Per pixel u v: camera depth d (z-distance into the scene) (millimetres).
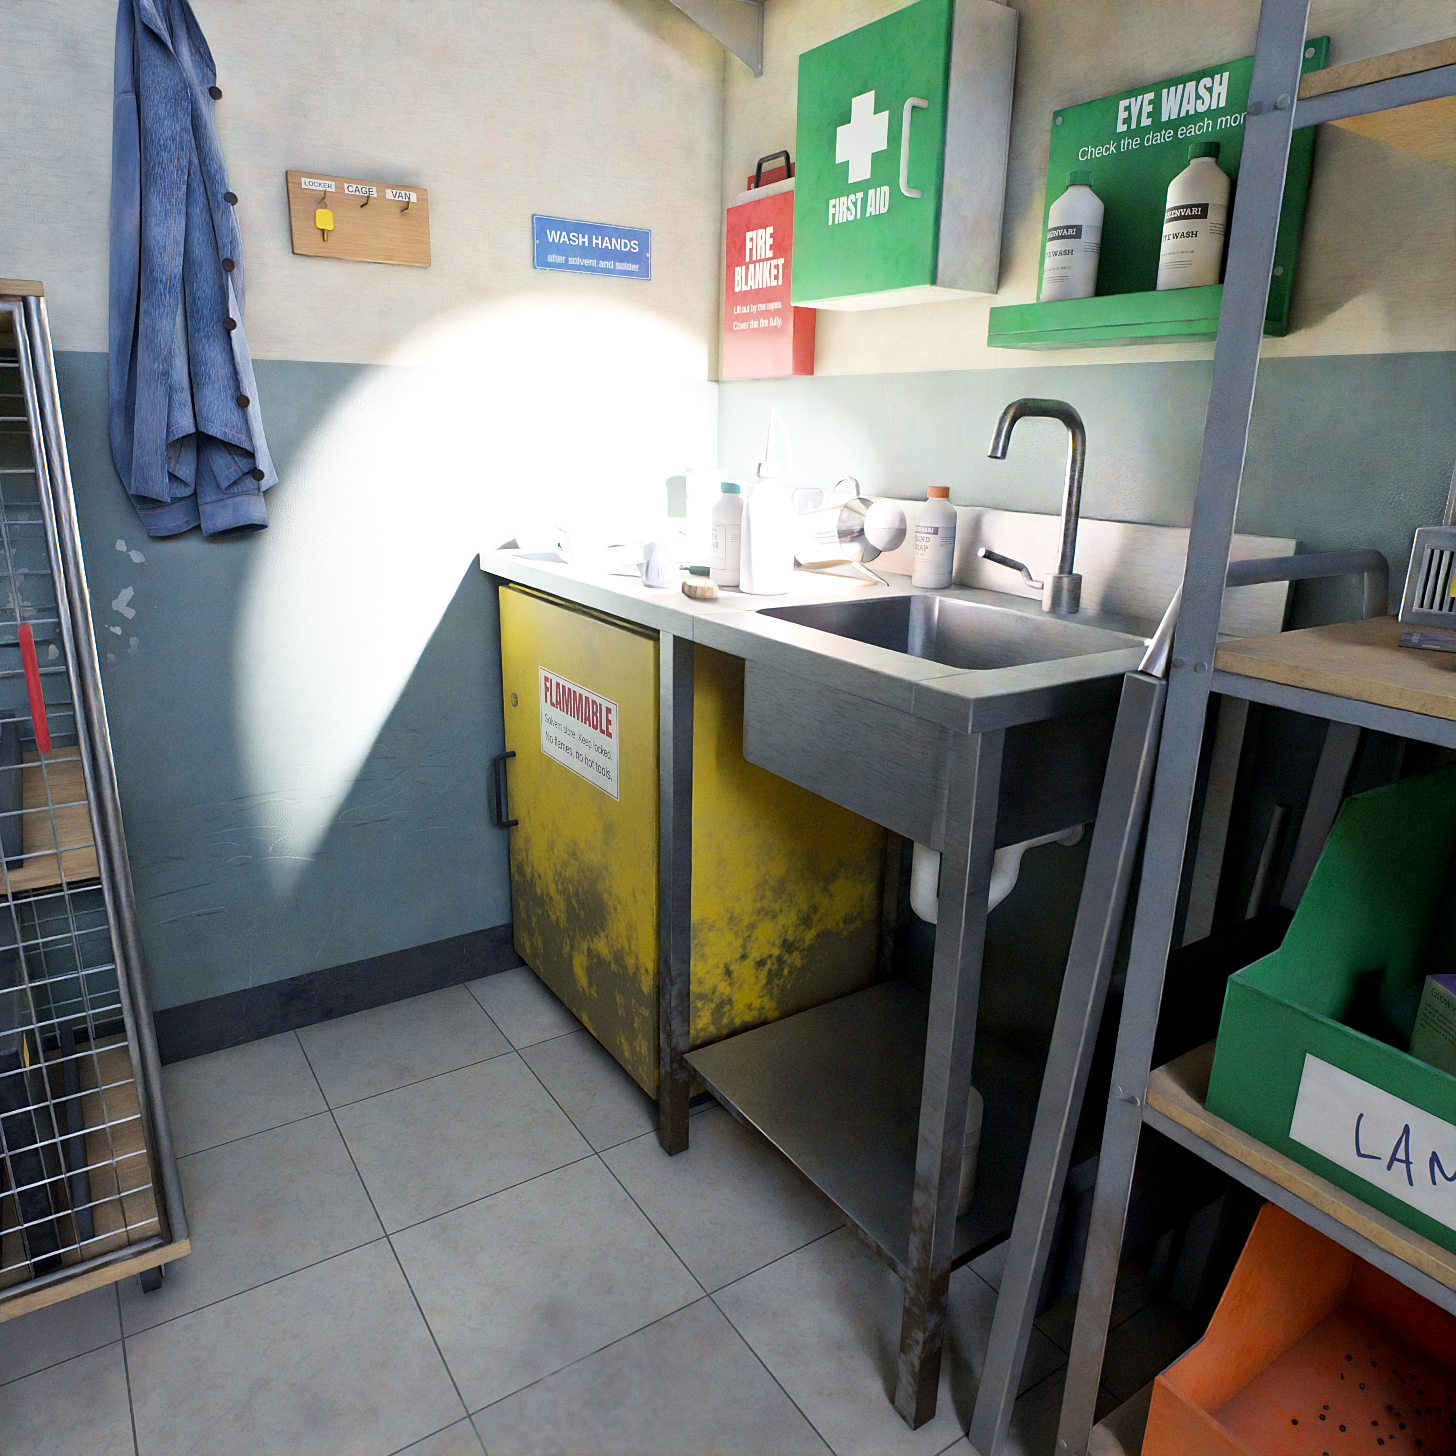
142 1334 1281
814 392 1854
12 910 1096
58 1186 1388
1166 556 1295
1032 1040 1627
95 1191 1381
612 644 1560
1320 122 687
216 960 1826
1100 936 917
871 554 1592
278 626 1749
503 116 1748
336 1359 1255
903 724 1103
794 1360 1269
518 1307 1338
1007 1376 1099
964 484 1587
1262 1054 835
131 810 1691
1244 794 1240
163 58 1369
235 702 1740
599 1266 1407
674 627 1343
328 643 1801
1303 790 1210
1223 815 1240
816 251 1587
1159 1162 1139
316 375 1686
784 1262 1421
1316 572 930
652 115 1891
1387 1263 755
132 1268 1275
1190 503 1280
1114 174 1283
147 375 1420
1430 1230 742
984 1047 1617
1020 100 1404
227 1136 1644
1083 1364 1019
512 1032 1947
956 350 1562
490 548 1922
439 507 1851
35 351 1003
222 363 1461
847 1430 1180
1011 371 1482
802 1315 1335
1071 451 1319
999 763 970
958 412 1576
